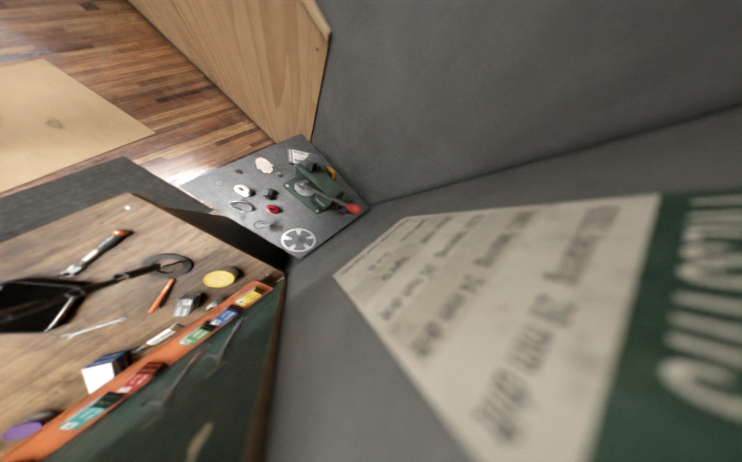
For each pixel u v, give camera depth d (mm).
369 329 240
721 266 114
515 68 311
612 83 265
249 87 902
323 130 838
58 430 446
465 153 502
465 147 488
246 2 509
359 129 683
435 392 139
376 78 474
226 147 1222
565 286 153
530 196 302
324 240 978
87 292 346
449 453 111
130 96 966
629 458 80
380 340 215
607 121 299
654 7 206
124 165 998
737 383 81
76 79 870
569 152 360
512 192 347
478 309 177
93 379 510
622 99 272
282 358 291
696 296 109
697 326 100
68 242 476
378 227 666
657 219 158
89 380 506
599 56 253
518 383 118
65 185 909
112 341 556
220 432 205
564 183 282
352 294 338
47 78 828
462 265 243
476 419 115
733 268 110
